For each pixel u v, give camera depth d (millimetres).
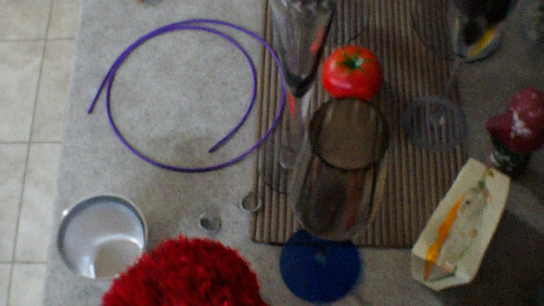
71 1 1938
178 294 318
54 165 1714
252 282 335
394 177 686
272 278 646
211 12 780
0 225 1645
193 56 755
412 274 635
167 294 319
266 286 643
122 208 608
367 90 688
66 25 1901
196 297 318
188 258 330
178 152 704
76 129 717
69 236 600
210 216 674
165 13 781
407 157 696
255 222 668
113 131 716
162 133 714
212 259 330
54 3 1936
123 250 655
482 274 645
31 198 1676
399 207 672
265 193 681
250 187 687
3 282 1583
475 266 589
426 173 688
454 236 603
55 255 658
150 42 764
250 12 780
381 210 671
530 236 660
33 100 1797
